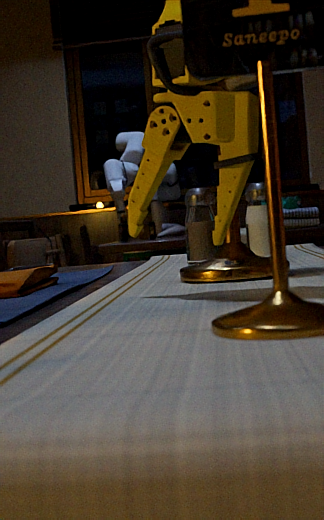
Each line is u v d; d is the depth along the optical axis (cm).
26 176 392.1
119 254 388.5
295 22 30.0
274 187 30.4
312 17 29.9
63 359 27.5
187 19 30.6
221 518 15.5
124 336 32.3
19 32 388.1
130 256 337.3
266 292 46.0
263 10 30.1
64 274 82.8
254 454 15.7
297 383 19.8
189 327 33.5
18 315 43.0
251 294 45.6
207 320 35.3
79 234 389.8
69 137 388.8
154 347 28.7
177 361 25.3
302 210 248.9
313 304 30.2
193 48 30.6
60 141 389.4
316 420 16.1
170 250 333.3
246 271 55.3
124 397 19.6
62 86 387.7
